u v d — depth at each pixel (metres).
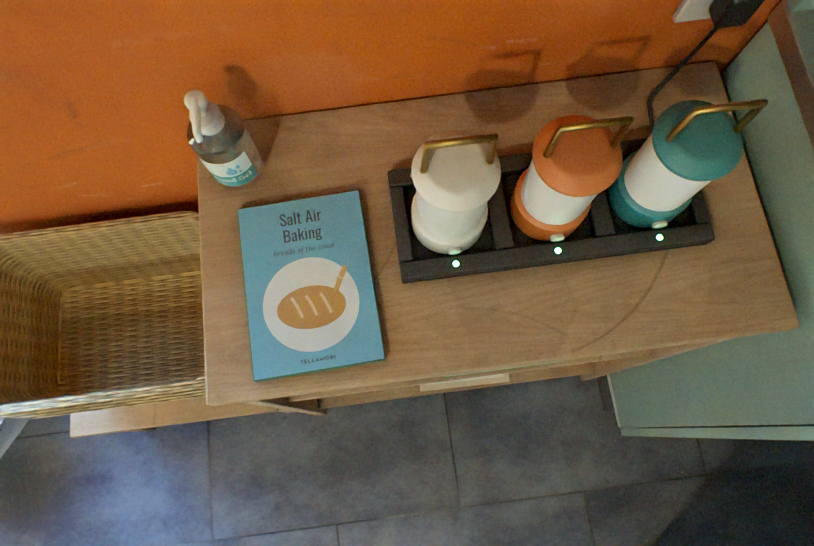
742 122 0.535
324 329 0.658
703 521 1.359
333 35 0.618
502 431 1.425
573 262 0.686
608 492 1.381
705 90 0.742
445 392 1.453
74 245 0.960
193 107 0.573
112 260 1.023
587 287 0.677
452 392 1.453
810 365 0.681
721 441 1.405
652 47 0.712
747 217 0.695
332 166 0.727
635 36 0.686
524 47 0.680
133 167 0.836
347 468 1.411
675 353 0.940
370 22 0.606
